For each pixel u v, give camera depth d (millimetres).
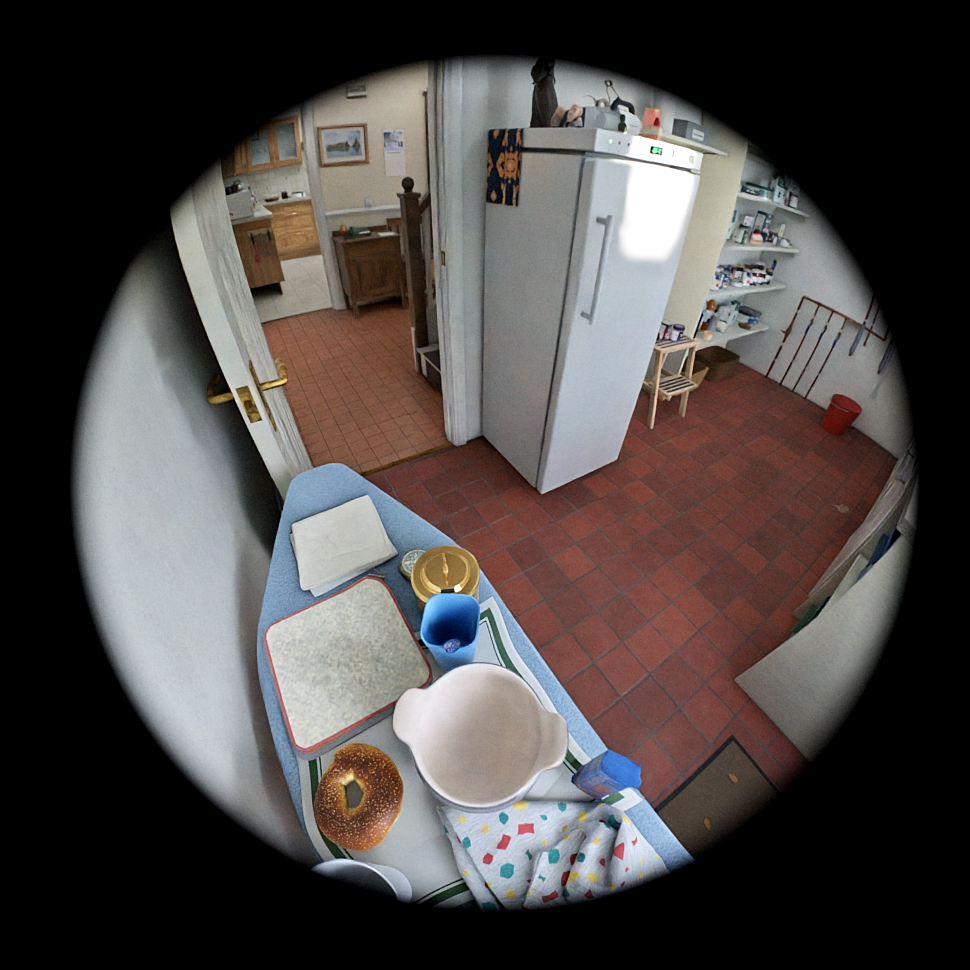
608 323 1371
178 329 804
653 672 1296
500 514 1823
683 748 1108
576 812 346
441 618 455
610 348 1466
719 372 2871
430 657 472
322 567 549
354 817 319
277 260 3983
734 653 1341
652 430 2385
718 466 2148
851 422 2364
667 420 2477
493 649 483
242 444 1223
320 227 3242
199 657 380
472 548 1671
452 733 391
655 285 1380
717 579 1585
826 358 2565
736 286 2376
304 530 595
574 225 1105
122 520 324
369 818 319
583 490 1964
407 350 3108
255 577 765
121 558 299
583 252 1115
